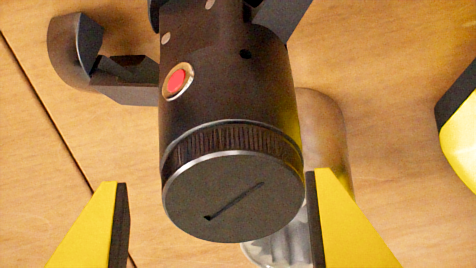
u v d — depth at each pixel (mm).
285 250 414
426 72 418
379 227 473
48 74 409
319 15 398
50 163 438
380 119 432
